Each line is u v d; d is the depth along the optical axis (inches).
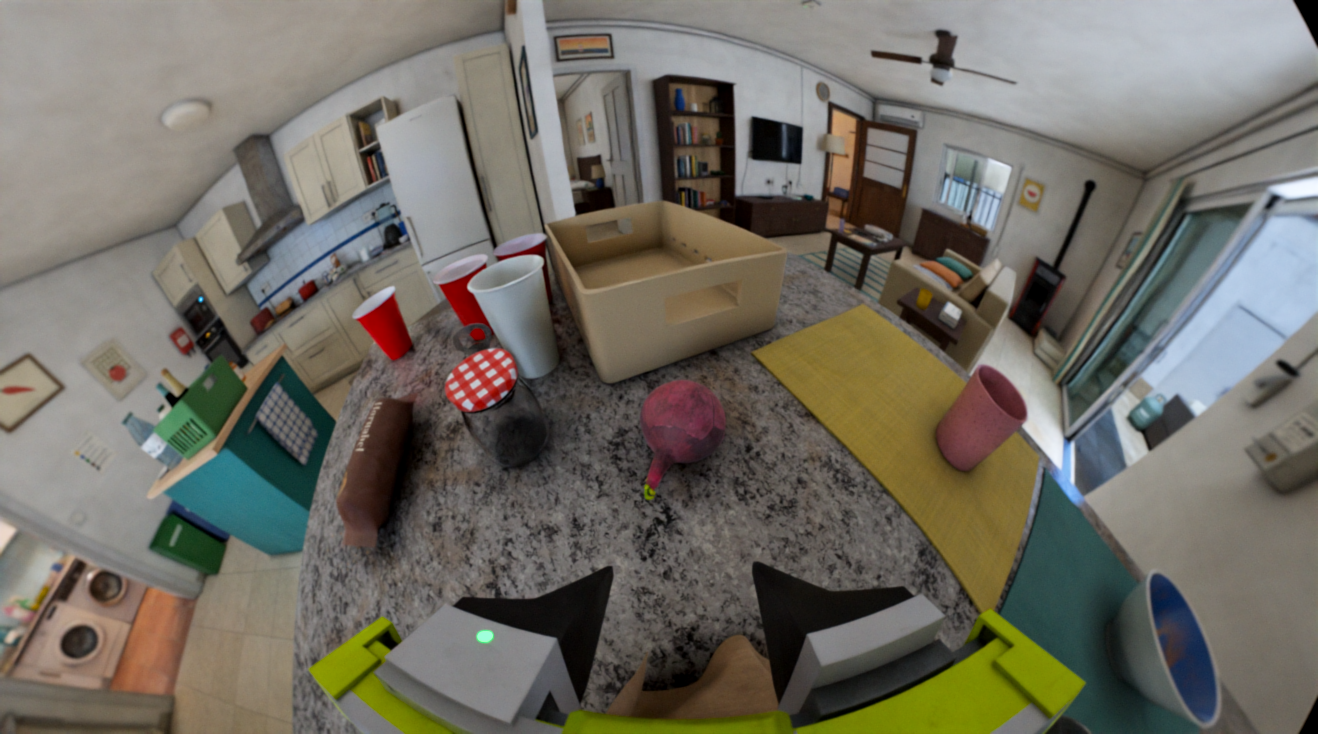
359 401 14.32
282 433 25.09
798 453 9.74
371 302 15.98
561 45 57.34
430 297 80.28
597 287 20.12
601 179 151.66
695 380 13.09
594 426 11.74
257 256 42.58
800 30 47.44
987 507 5.36
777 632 2.35
